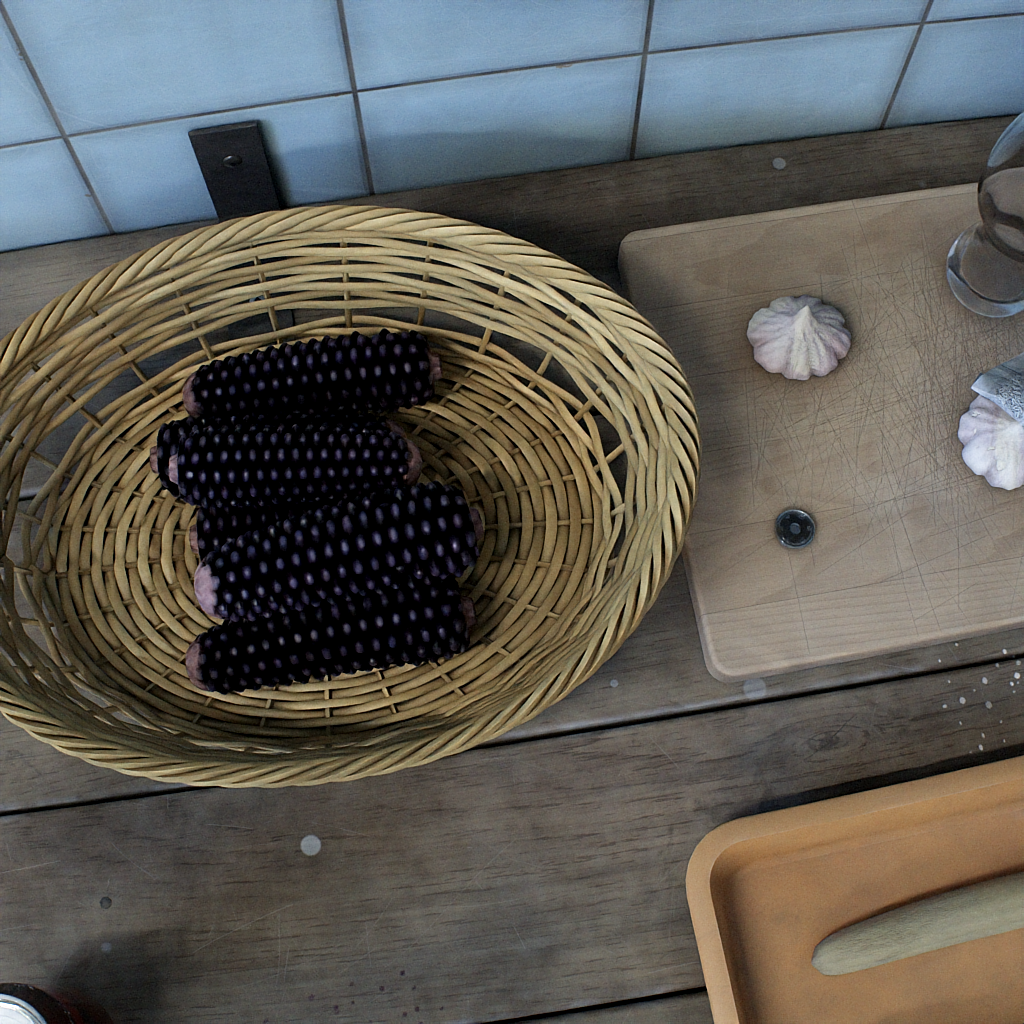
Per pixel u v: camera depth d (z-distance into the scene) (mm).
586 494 794
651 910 730
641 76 794
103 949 723
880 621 755
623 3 731
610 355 750
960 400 794
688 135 858
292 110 774
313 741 744
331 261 846
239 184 823
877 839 737
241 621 744
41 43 685
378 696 761
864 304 813
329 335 819
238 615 713
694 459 704
